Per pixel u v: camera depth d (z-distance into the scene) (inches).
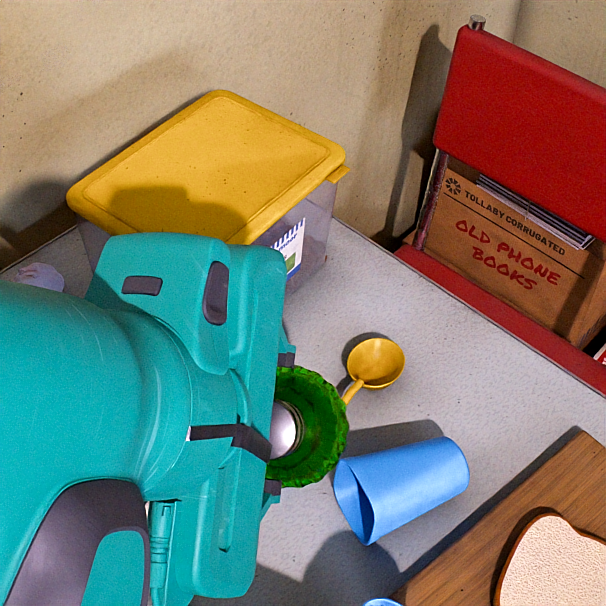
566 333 60.27
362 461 28.77
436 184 51.83
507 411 33.08
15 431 11.79
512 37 66.54
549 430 32.51
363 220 63.82
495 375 34.23
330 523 29.77
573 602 26.71
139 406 14.16
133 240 17.95
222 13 42.27
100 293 17.56
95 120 39.79
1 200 38.05
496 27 63.78
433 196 52.38
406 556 28.98
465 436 32.29
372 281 37.51
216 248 17.37
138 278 17.32
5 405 11.61
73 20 35.96
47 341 12.52
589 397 33.57
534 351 35.12
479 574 27.90
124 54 39.03
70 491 12.79
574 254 56.21
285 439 21.78
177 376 15.50
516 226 58.66
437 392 33.63
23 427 11.90
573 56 63.78
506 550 28.49
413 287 37.32
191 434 15.61
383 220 66.17
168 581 18.01
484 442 32.12
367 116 56.92
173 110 43.28
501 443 32.10
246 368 20.09
